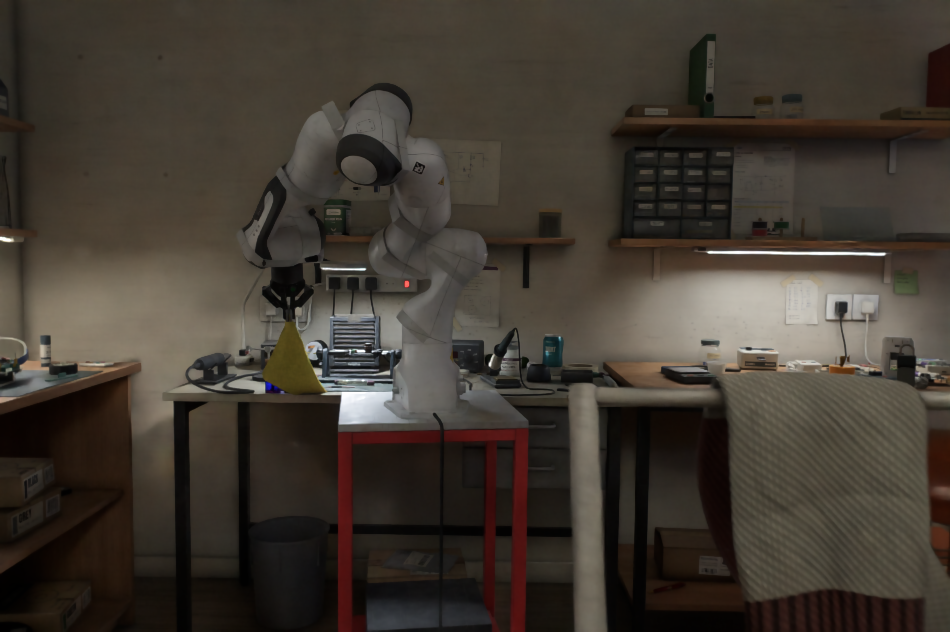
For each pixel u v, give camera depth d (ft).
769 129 7.829
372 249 5.420
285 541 8.099
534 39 8.305
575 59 8.315
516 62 8.323
